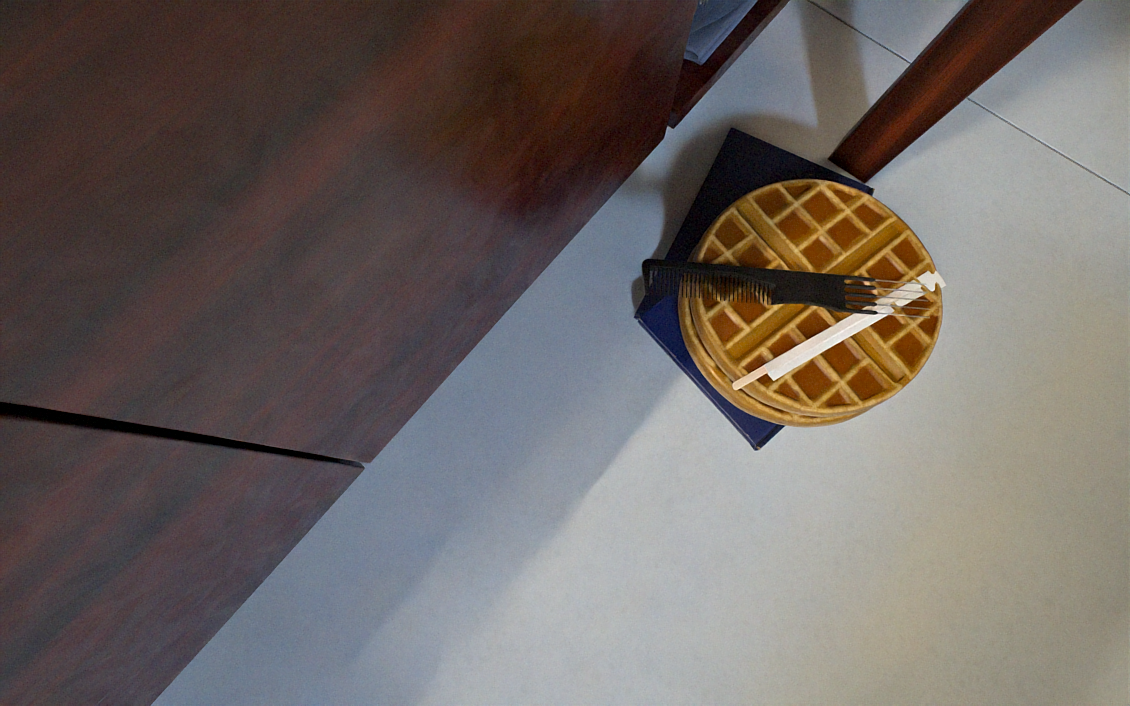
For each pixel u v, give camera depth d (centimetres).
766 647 39.6
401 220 21.4
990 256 46.6
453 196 23.3
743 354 39.0
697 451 43.0
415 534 41.7
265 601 40.7
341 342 23.6
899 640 39.6
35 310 12.4
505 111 22.2
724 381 40.2
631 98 31.8
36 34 9.4
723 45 42.0
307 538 41.7
